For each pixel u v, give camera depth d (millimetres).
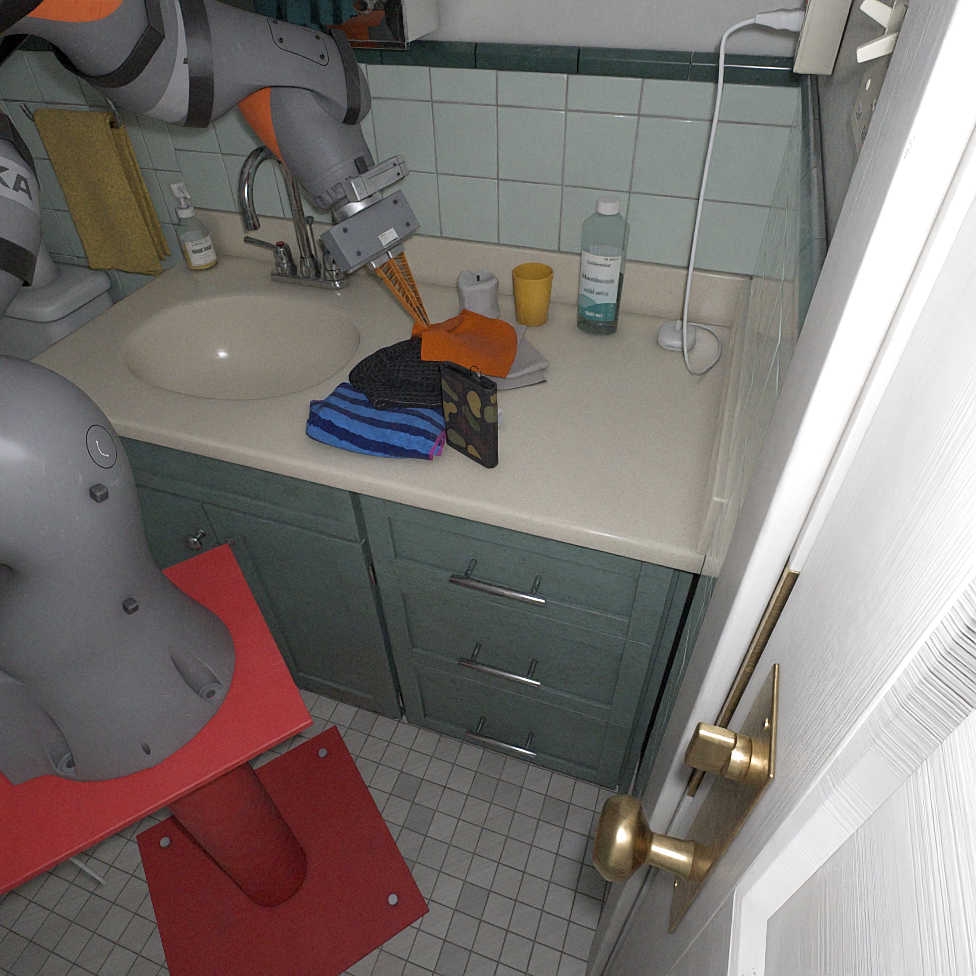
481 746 1466
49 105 1300
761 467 369
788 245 599
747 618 361
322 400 987
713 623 431
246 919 1218
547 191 1089
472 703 1254
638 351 1078
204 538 1163
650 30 906
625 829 415
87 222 1360
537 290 1090
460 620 1075
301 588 1181
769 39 868
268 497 1029
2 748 677
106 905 1249
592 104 982
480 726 1242
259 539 1103
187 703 729
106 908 1246
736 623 366
